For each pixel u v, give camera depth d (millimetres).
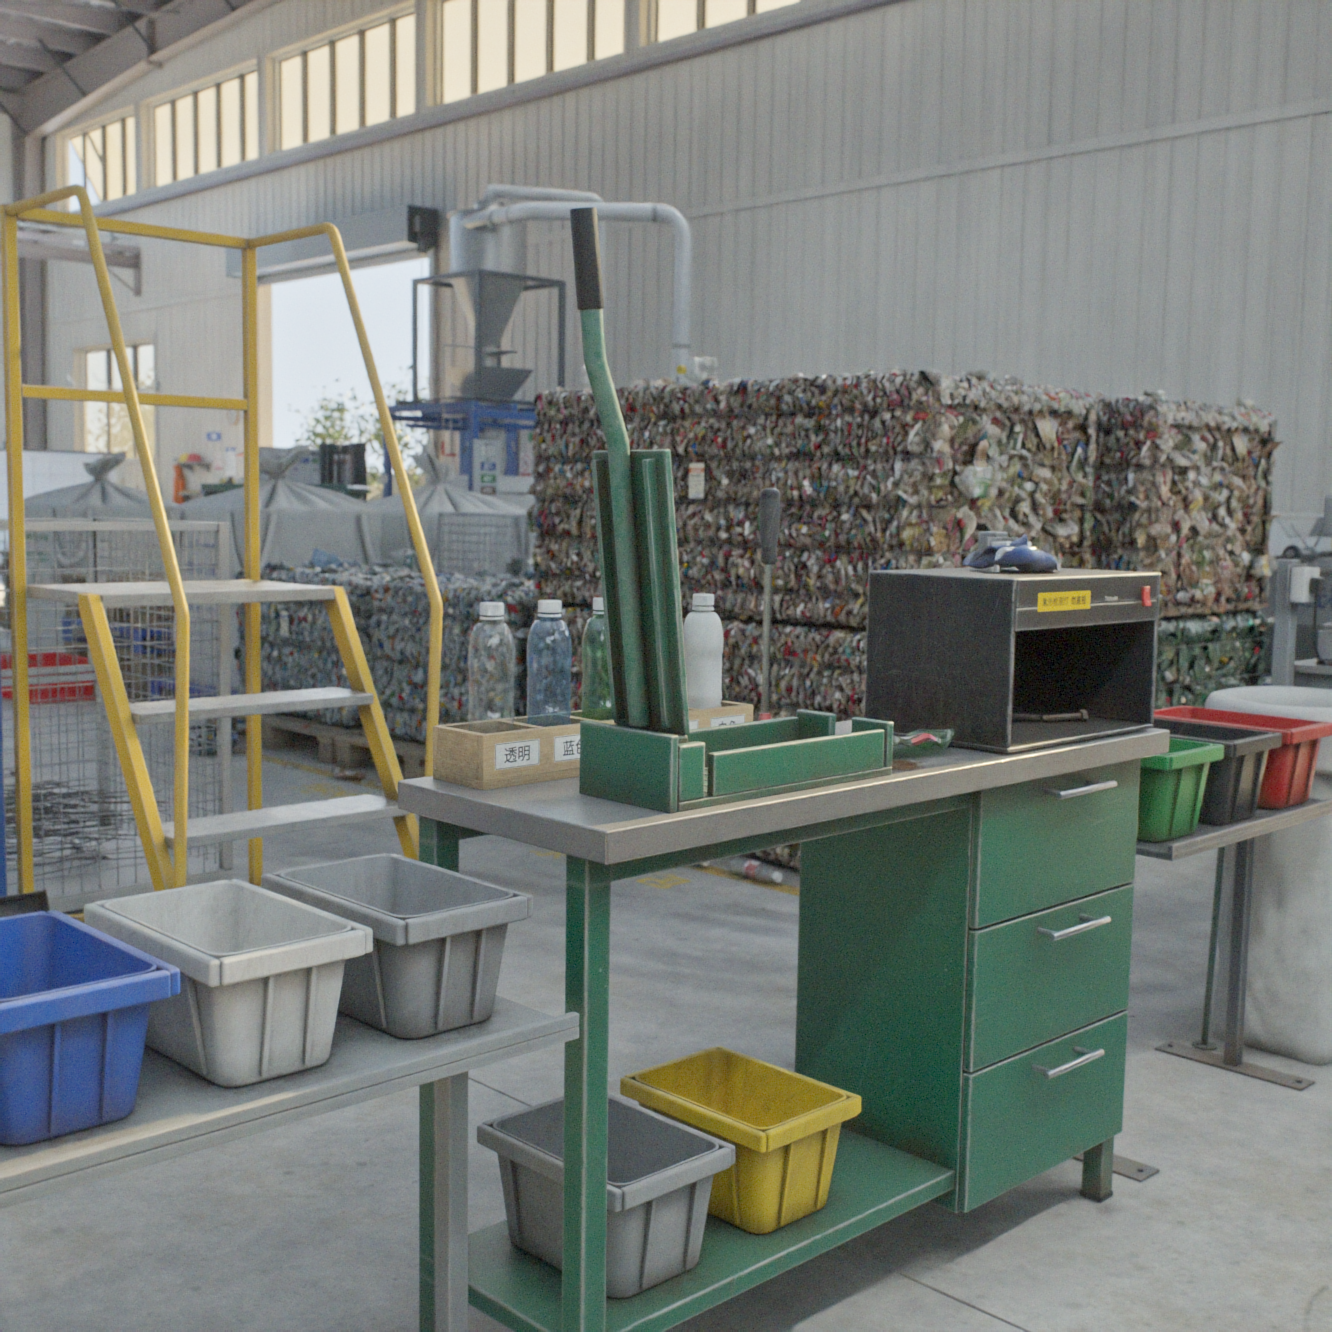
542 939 4385
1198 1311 2404
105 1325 2311
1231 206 12004
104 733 4871
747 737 2212
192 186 23327
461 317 19048
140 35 23363
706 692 2342
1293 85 11605
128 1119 1519
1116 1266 2544
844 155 14669
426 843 2082
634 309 16846
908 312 14250
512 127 18112
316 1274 2474
